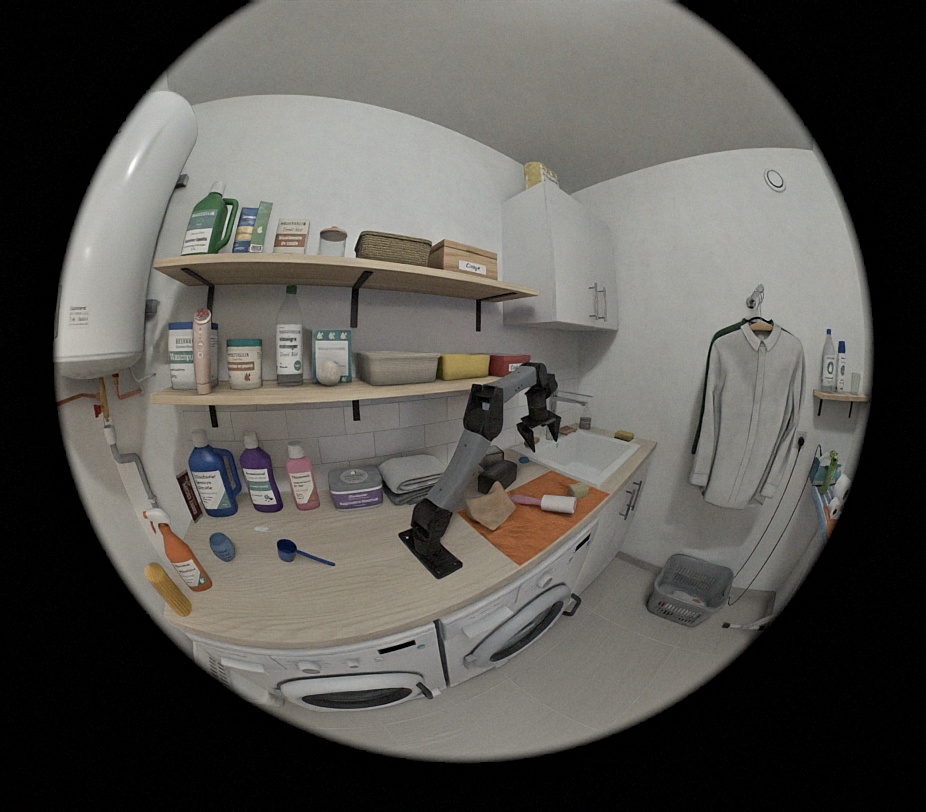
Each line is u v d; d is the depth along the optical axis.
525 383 0.672
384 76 0.540
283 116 0.502
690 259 0.866
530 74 0.538
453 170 0.955
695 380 0.885
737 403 0.535
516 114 0.796
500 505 0.629
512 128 0.900
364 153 0.729
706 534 0.645
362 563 0.417
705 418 0.652
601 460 1.154
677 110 0.437
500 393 0.585
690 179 0.742
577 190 1.391
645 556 0.925
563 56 0.403
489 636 0.385
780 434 0.339
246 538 0.360
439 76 0.577
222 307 0.524
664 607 0.482
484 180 1.053
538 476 0.877
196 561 0.156
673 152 0.724
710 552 0.572
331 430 0.734
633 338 1.195
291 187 0.603
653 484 1.017
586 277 1.014
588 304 1.023
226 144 0.397
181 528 0.331
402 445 0.878
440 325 0.962
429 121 0.861
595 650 0.440
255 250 0.409
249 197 0.521
